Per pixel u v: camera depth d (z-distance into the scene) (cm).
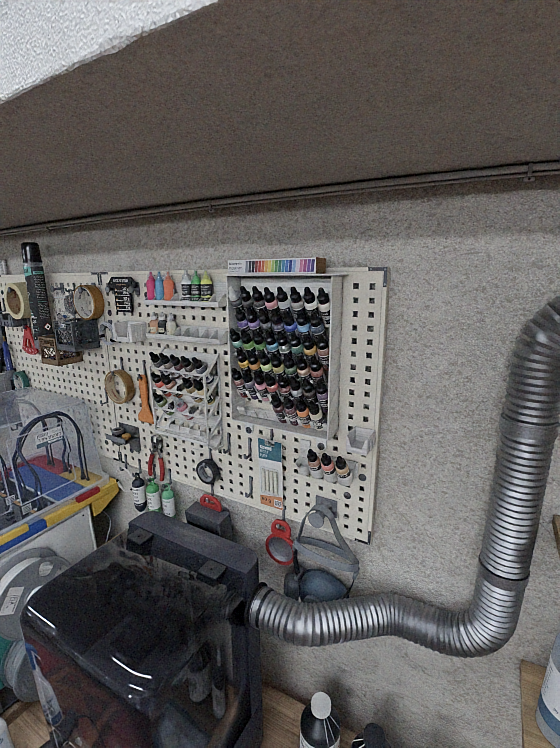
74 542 107.6
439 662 78.9
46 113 37.3
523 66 28.9
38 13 29.5
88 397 115.7
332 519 78.1
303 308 70.1
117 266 100.4
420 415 70.0
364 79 31.6
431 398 68.4
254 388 79.3
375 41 26.3
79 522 108.4
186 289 84.1
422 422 70.1
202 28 24.8
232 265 75.1
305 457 79.4
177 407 89.6
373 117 39.3
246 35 25.7
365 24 24.4
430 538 74.1
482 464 66.5
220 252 83.6
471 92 33.5
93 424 121.2
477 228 59.3
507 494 56.5
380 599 73.4
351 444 72.6
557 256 55.0
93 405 115.3
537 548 64.8
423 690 82.4
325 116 39.2
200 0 22.6
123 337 94.4
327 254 72.0
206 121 40.4
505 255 58.2
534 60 28.0
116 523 127.3
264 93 34.2
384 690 87.6
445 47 26.8
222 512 96.0
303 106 36.9
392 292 67.7
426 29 24.8
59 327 102.1
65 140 45.0
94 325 105.1
